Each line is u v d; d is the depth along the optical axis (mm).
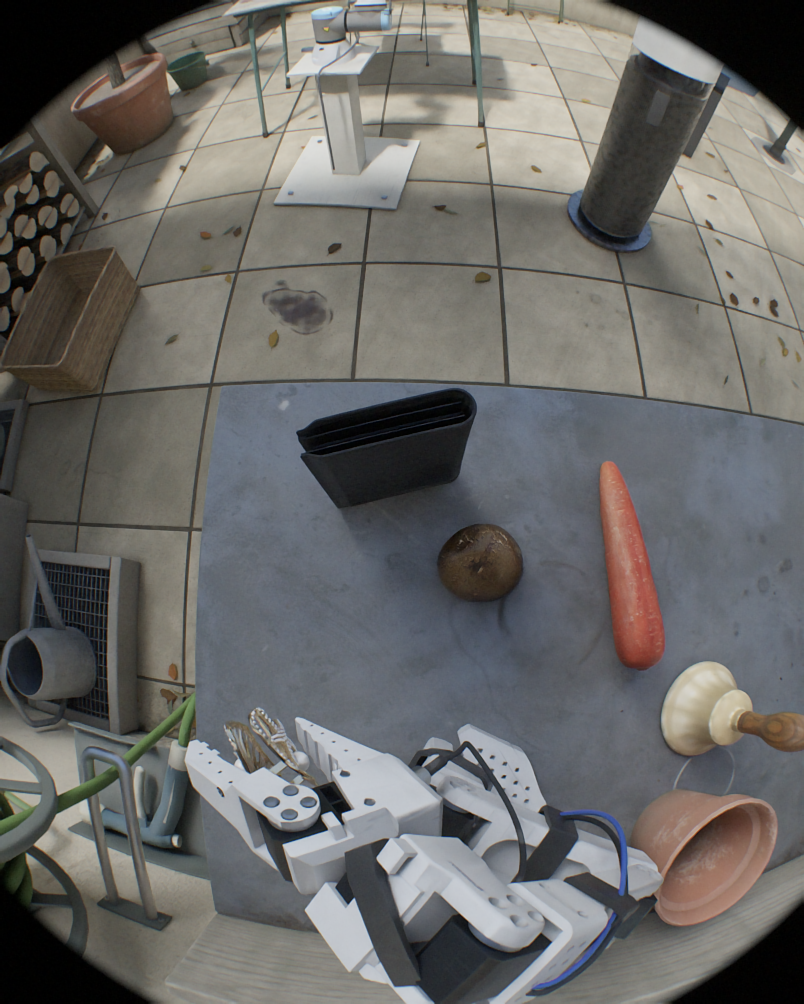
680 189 1477
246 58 1749
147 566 1225
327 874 145
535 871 202
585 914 117
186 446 1285
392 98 1581
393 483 335
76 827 499
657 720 348
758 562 370
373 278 1373
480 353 1319
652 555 374
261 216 1439
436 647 364
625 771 341
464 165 1474
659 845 266
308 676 361
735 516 378
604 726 349
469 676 360
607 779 340
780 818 319
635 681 355
